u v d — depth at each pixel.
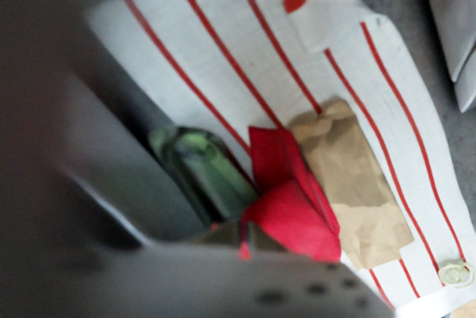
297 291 0.066
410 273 0.285
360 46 0.188
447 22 0.171
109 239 0.124
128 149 0.155
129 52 0.162
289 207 0.181
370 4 0.183
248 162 0.203
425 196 0.252
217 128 0.190
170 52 0.163
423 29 0.197
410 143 0.228
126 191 0.139
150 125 0.181
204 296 0.050
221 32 0.169
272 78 0.186
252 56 0.178
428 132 0.228
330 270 0.091
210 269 0.062
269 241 0.121
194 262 0.064
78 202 0.119
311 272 0.083
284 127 0.200
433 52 0.205
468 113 0.231
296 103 0.196
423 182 0.246
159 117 0.180
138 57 0.164
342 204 0.216
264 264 0.077
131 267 0.052
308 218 0.196
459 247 0.287
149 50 0.162
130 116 0.176
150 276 0.051
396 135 0.223
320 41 0.180
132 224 0.134
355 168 0.205
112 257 0.054
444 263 0.273
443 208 0.262
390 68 0.200
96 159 0.132
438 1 0.169
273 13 0.172
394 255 0.250
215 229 0.113
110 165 0.138
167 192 0.167
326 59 0.189
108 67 0.164
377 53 0.193
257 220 0.160
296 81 0.190
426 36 0.199
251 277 0.065
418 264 0.282
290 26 0.177
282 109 0.195
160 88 0.173
